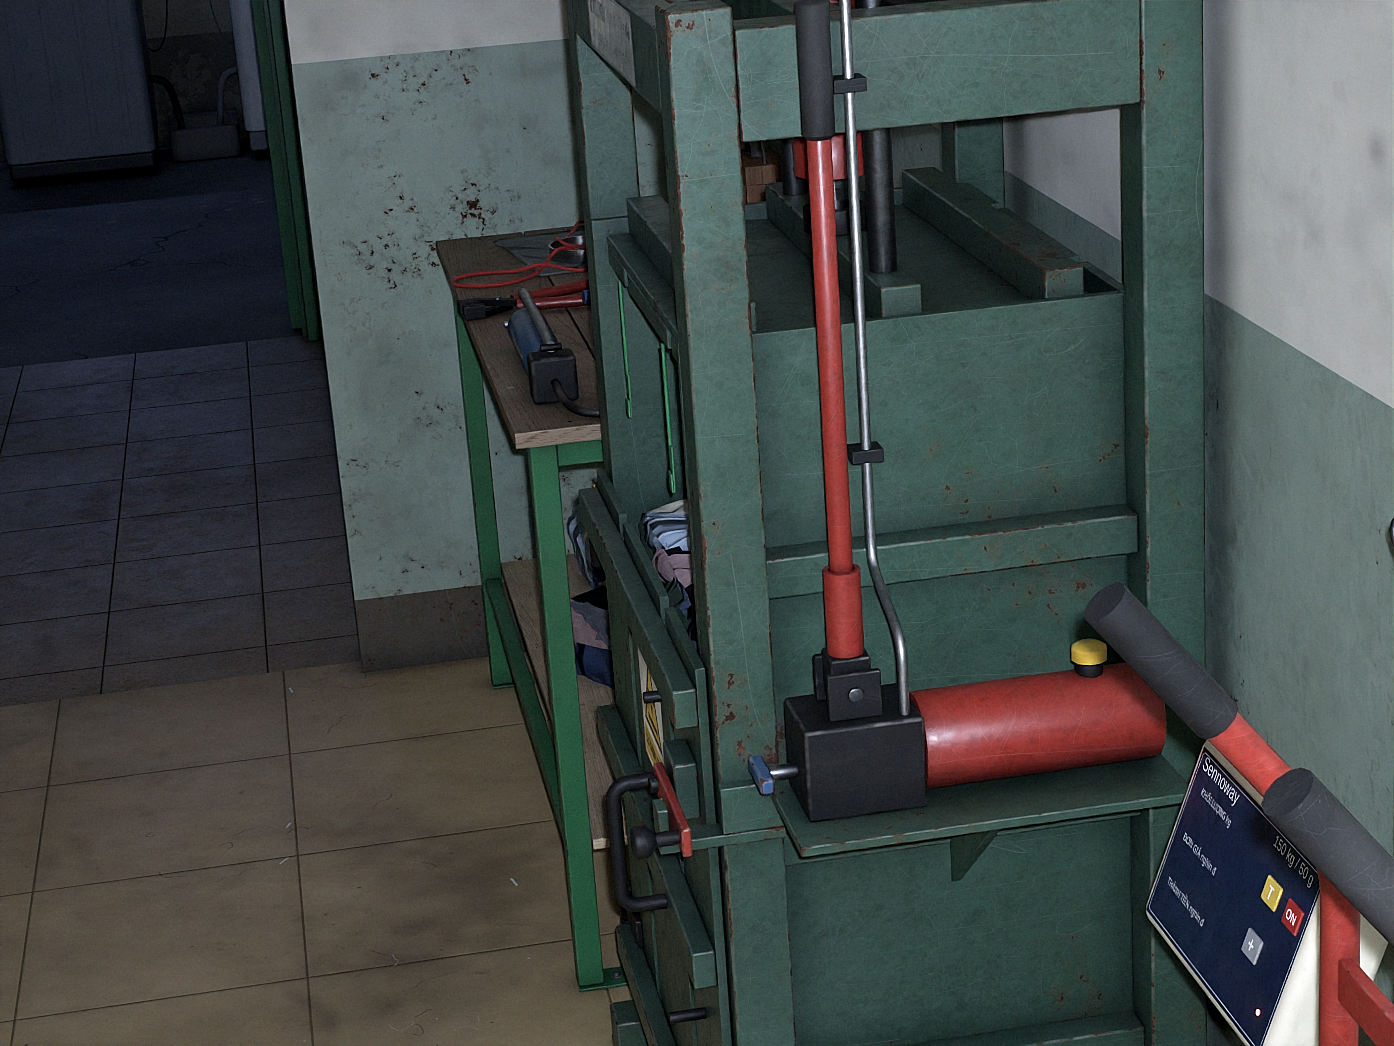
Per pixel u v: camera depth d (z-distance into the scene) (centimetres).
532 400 337.8
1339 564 222.9
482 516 446.4
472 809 408.9
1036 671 256.0
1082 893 264.8
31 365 697.1
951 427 246.4
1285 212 225.3
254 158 973.2
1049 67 231.0
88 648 488.9
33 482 593.9
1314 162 217.8
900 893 260.9
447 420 456.1
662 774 253.1
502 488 461.8
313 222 441.0
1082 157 279.3
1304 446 227.5
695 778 252.0
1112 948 267.4
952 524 249.5
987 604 252.8
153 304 755.8
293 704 455.6
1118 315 245.9
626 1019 327.1
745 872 250.3
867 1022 264.9
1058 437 248.7
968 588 251.9
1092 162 276.2
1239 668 250.5
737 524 239.1
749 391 235.3
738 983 253.9
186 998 356.6
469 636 469.3
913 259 271.0
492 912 374.9
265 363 682.4
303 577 519.1
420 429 455.7
